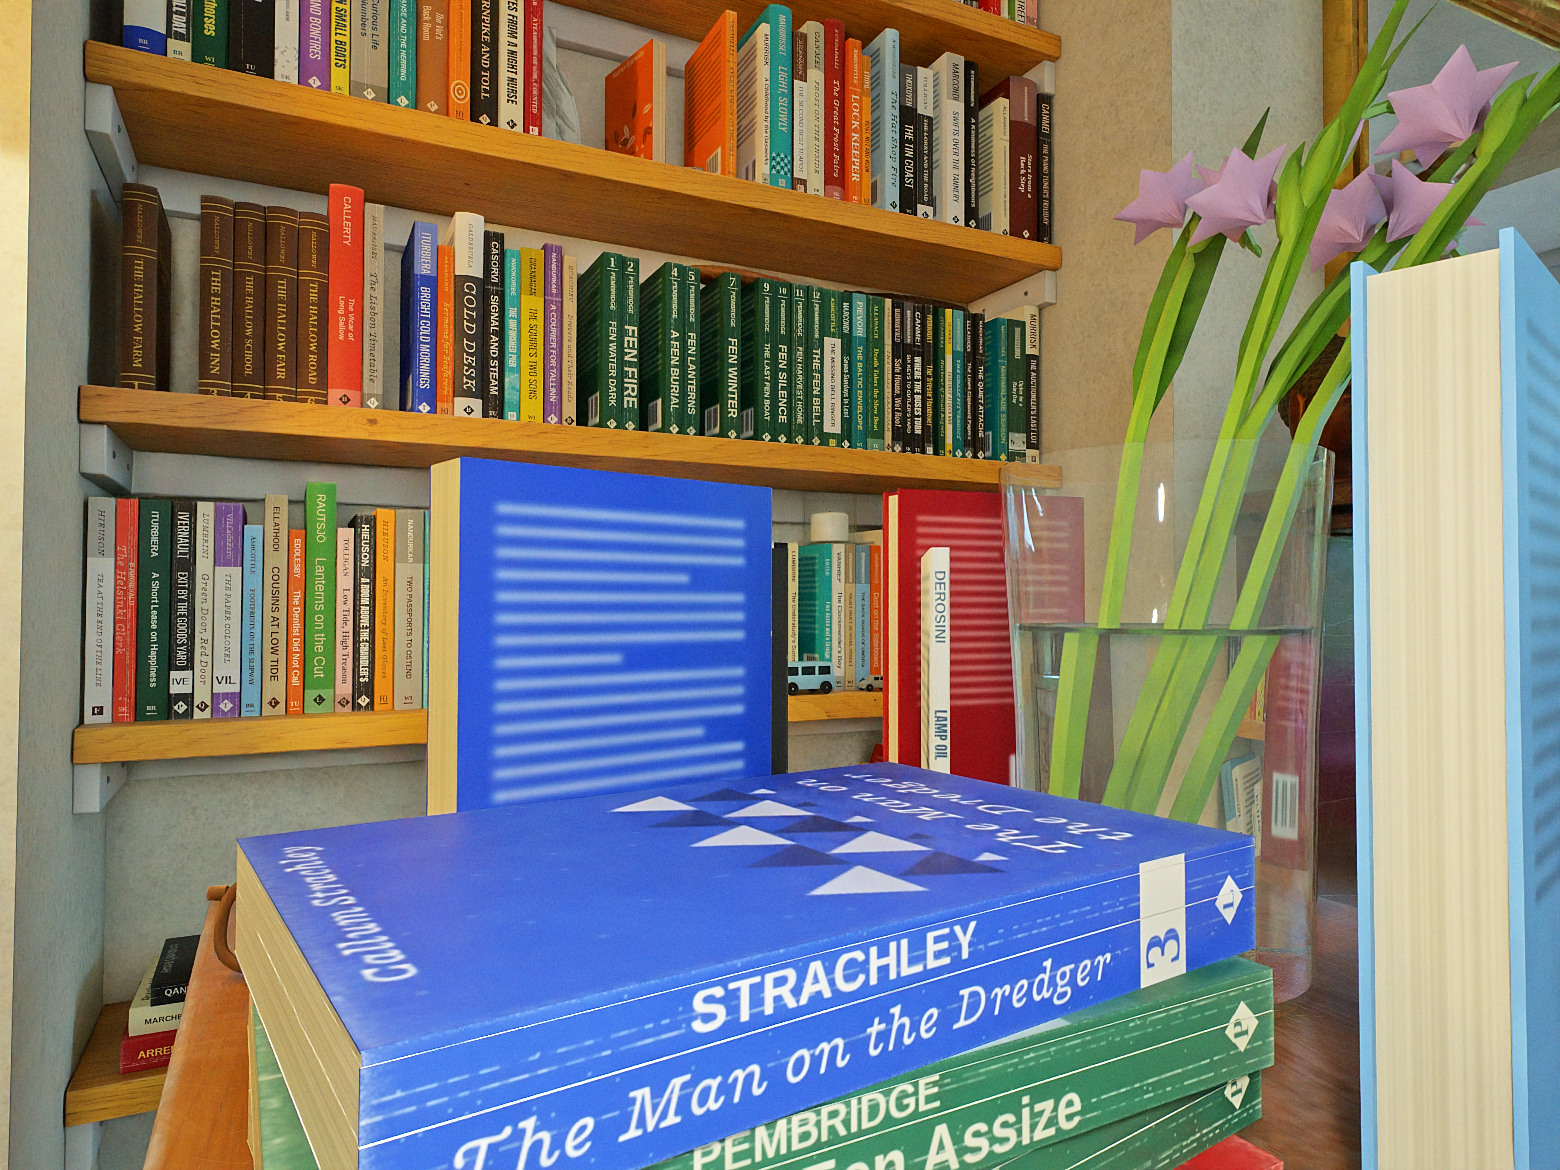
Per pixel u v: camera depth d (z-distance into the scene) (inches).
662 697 14.07
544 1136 5.20
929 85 49.07
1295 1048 13.28
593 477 13.41
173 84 34.07
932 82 49.16
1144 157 47.00
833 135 46.54
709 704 14.60
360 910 6.83
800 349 46.22
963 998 6.95
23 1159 27.26
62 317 30.42
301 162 39.55
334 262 37.50
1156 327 21.14
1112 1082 7.59
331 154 38.83
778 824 9.49
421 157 39.05
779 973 6.07
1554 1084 8.64
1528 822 8.07
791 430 45.98
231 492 40.82
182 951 37.06
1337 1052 13.17
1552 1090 8.57
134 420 33.36
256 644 36.12
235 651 35.78
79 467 33.05
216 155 38.96
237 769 40.72
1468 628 8.29
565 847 8.58
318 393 37.11
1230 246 47.18
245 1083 12.25
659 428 43.77
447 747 12.39
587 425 43.93
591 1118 5.35
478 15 39.40
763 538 15.32
